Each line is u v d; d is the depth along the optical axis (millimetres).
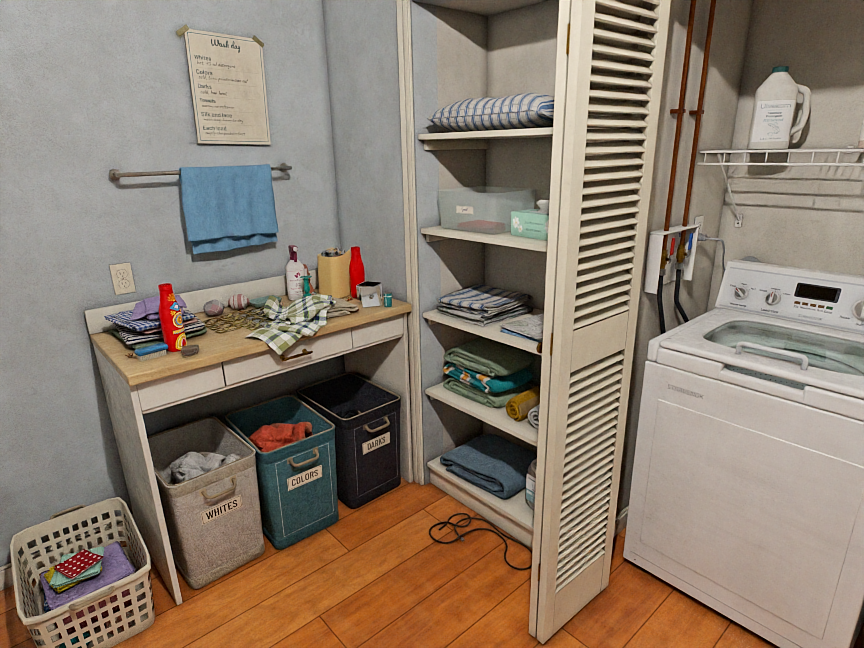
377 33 2084
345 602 1900
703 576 1802
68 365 1977
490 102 1808
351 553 2130
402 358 2380
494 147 2286
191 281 2203
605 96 1264
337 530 2261
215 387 1812
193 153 2098
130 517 1981
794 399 1473
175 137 2043
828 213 1940
